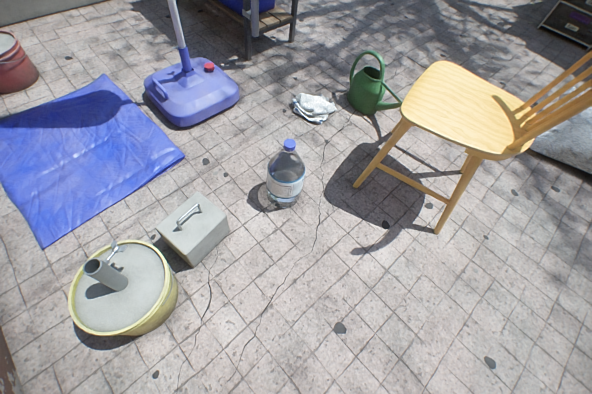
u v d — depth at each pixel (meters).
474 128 0.923
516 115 0.971
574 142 1.410
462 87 1.043
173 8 1.150
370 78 1.444
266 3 1.729
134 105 1.437
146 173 1.225
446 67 1.106
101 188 1.179
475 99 1.012
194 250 0.946
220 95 1.425
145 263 0.845
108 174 1.220
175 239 0.935
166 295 0.835
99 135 1.336
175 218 0.977
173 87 1.397
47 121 1.357
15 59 1.379
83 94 1.474
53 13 1.887
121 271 0.822
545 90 0.928
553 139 1.453
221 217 0.994
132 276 0.817
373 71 1.519
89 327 0.744
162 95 1.377
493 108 0.990
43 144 1.280
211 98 1.402
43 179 1.178
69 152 1.268
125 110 1.415
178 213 0.989
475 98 1.015
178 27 1.216
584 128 1.398
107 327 0.746
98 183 1.191
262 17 1.724
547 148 1.464
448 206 1.084
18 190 1.140
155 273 0.833
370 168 1.177
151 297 0.796
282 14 1.765
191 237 0.944
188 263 1.010
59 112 1.394
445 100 0.988
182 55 1.317
